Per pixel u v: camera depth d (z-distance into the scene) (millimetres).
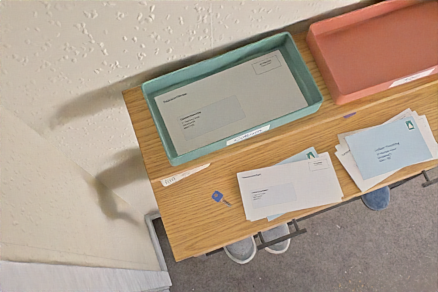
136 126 673
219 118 670
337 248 1755
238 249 1517
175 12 550
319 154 1000
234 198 971
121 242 1099
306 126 675
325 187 972
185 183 981
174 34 596
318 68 699
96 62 592
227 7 581
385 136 1006
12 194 539
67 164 846
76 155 880
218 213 961
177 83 689
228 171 990
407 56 707
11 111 632
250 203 961
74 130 767
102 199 1054
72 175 854
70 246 690
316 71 702
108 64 607
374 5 691
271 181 976
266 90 685
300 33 723
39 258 552
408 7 733
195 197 972
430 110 1035
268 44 689
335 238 1767
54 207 679
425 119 1024
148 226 1707
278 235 1532
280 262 1738
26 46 508
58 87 617
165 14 547
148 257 1457
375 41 715
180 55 655
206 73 696
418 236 1769
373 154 993
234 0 572
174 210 963
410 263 1737
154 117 670
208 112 673
